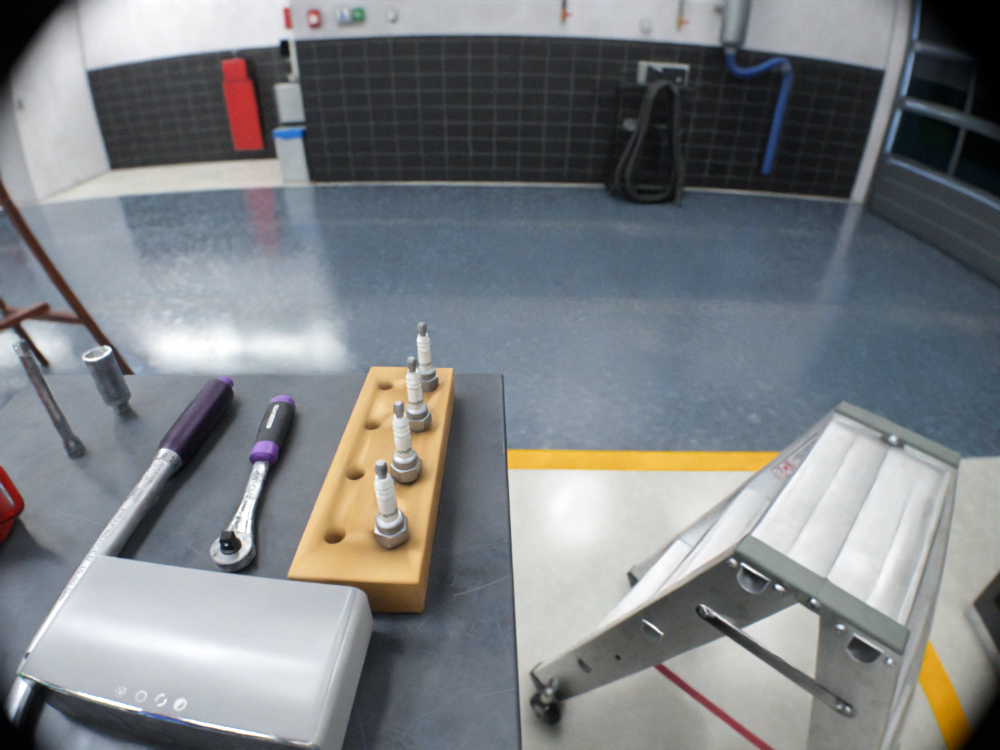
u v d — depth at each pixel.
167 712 0.228
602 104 4.849
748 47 4.497
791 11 4.280
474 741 0.268
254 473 0.421
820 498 0.657
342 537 0.354
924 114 4.002
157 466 0.408
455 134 5.030
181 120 6.197
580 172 5.235
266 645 0.262
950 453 0.700
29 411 0.504
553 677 1.067
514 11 4.393
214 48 5.721
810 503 0.649
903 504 0.643
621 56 4.592
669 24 4.419
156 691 0.236
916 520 0.619
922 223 4.183
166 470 0.413
